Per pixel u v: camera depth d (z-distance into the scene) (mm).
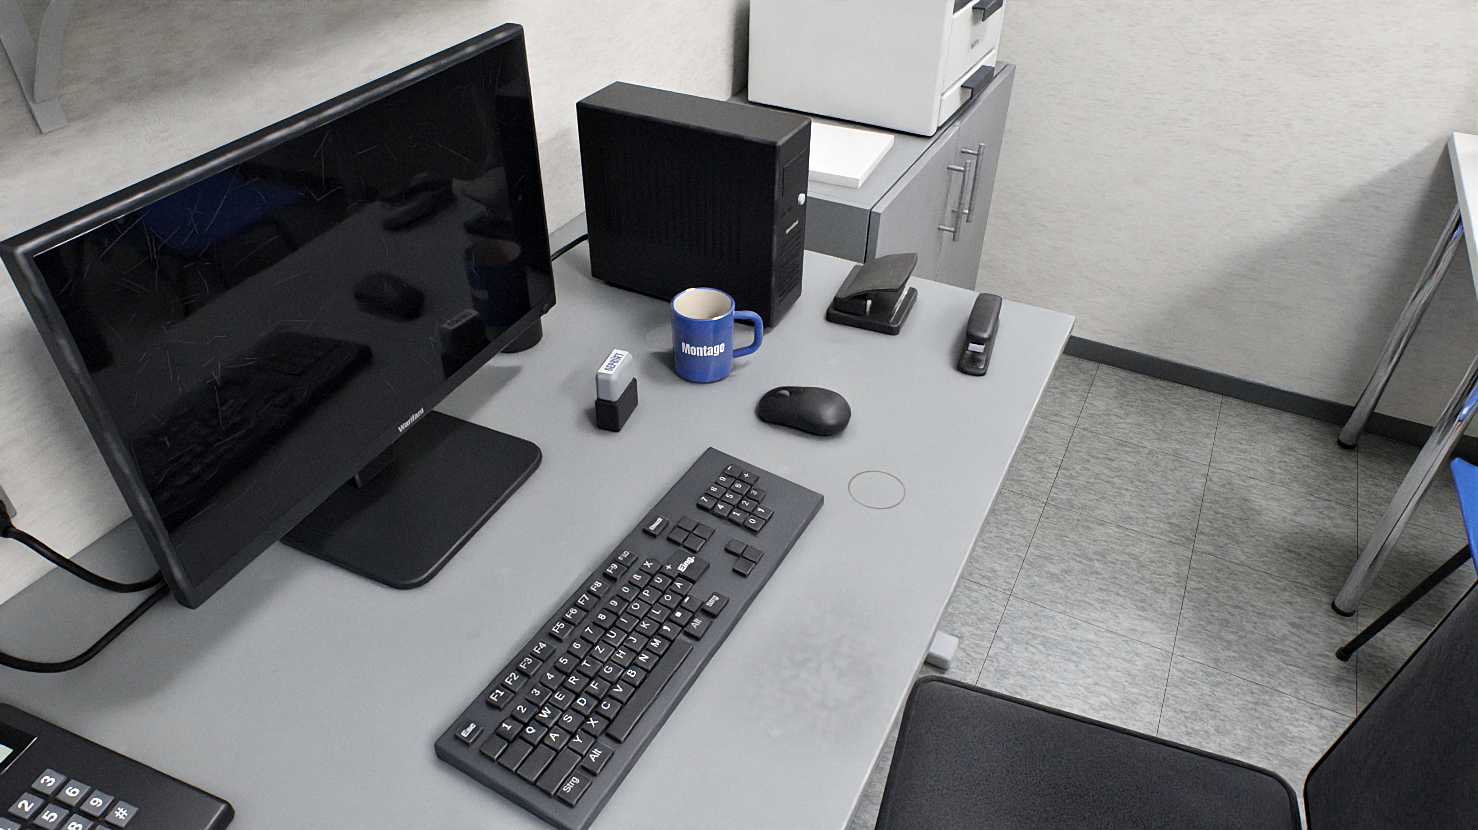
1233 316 2317
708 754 790
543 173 1479
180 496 735
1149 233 2304
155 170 930
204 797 730
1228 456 2240
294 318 792
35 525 926
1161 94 2128
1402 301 2125
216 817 723
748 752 791
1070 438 2290
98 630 888
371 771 775
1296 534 2035
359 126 803
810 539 989
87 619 899
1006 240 2485
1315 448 2265
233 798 756
